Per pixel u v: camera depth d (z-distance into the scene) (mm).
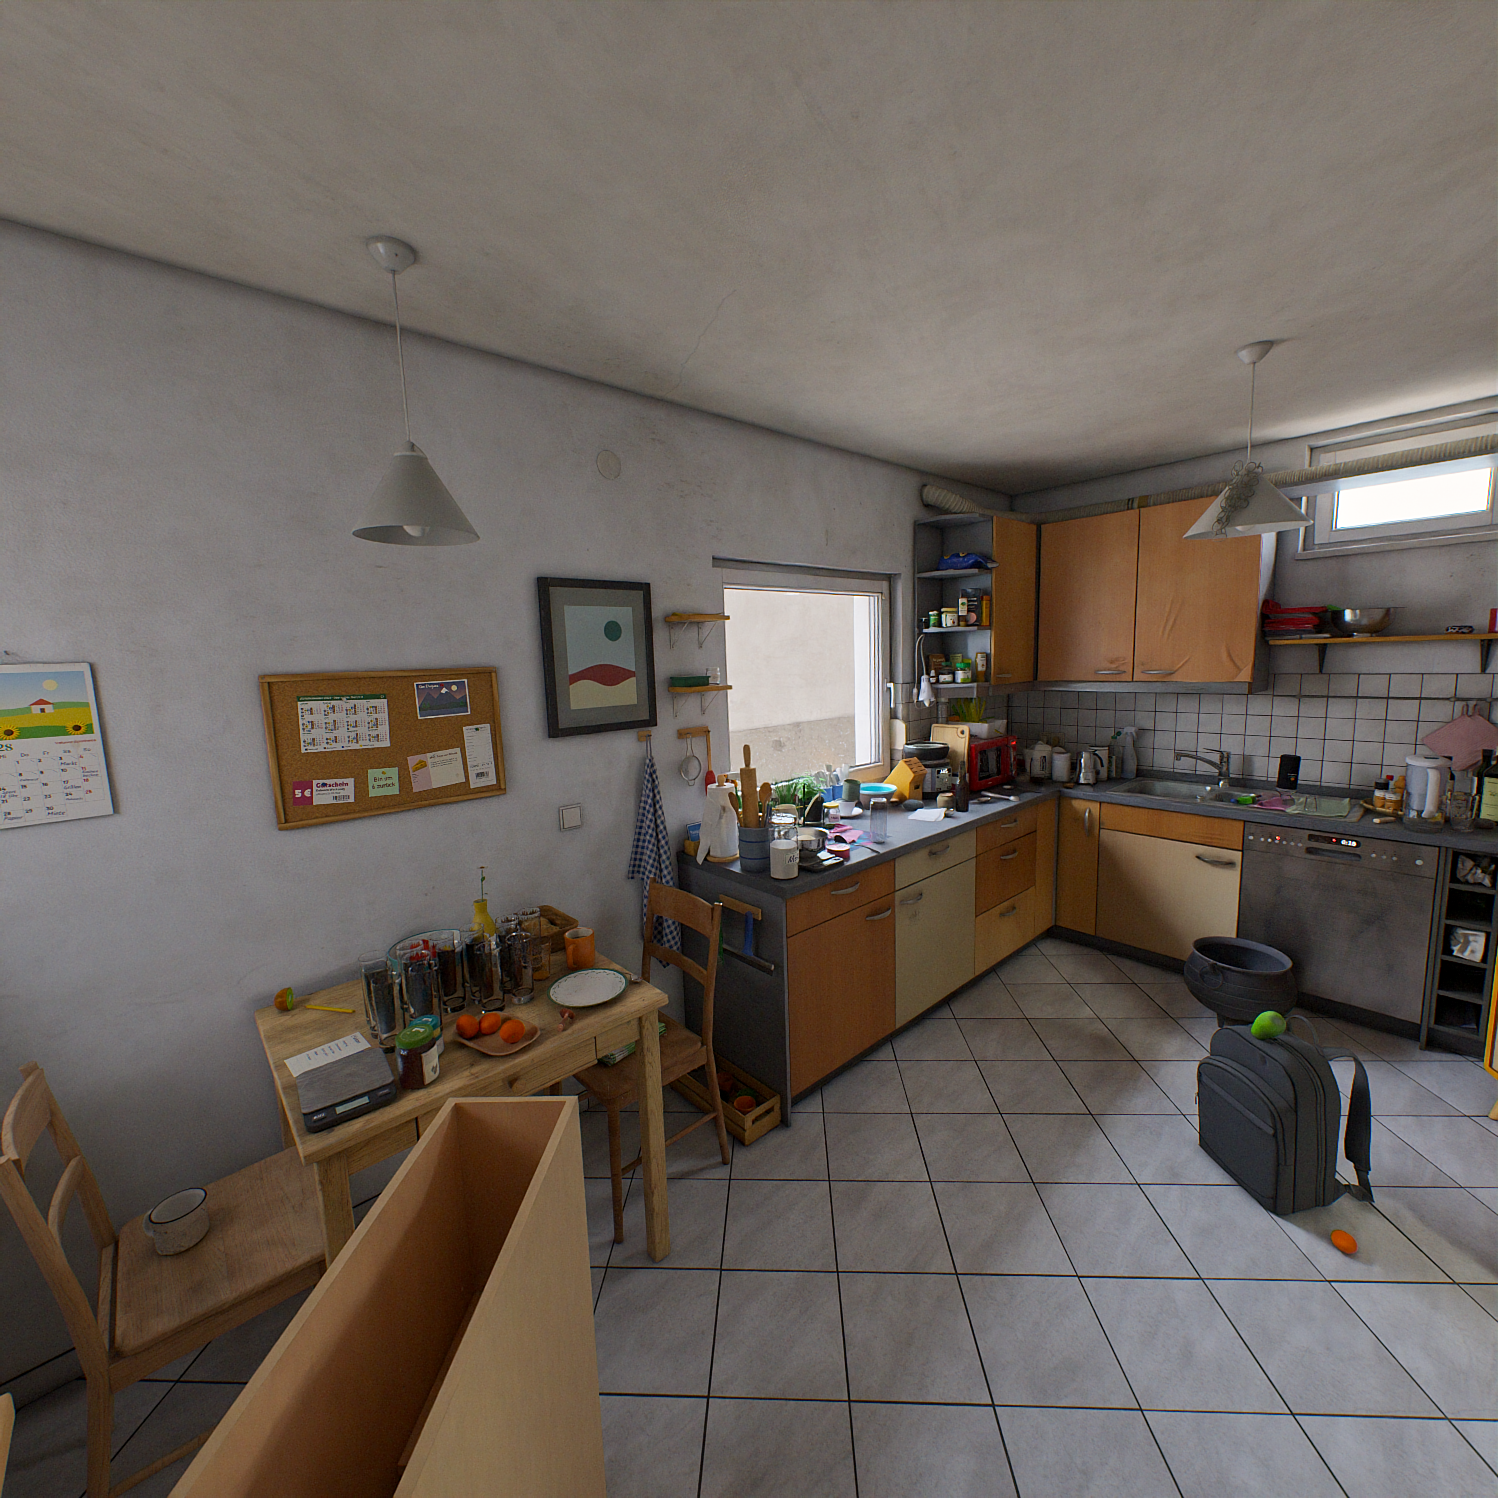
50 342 1403
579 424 2205
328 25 964
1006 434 2927
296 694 1730
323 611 1765
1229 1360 1506
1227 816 2974
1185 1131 2213
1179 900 3171
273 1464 707
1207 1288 1676
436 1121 1086
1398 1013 2640
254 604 1666
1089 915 3492
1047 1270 1738
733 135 1193
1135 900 3316
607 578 2317
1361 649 3029
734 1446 1374
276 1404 714
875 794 3107
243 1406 674
